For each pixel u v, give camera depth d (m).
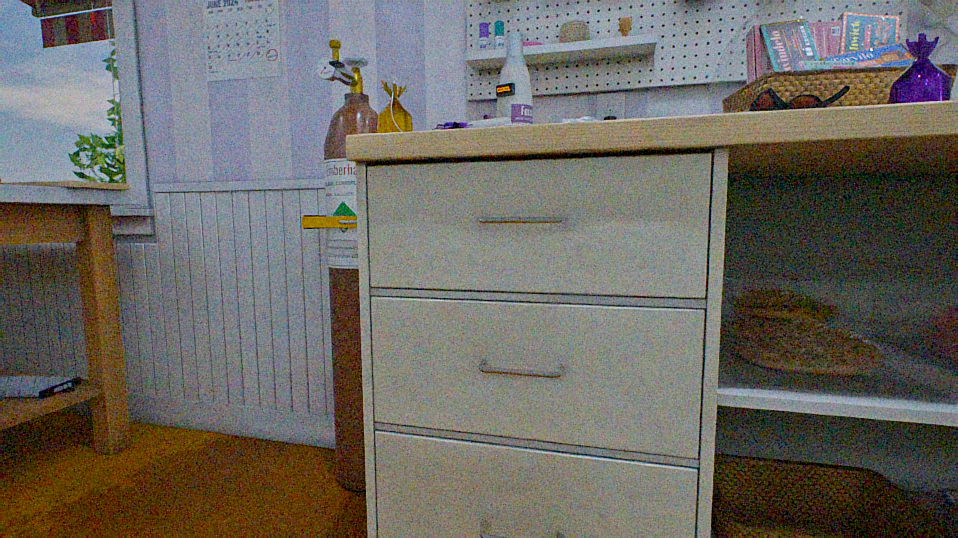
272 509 1.254
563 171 0.691
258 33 1.500
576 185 0.688
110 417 1.537
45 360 1.892
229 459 1.515
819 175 1.121
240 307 1.622
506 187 0.715
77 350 1.841
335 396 1.327
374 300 0.792
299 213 1.525
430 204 0.749
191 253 1.652
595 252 0.691
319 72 1.154
